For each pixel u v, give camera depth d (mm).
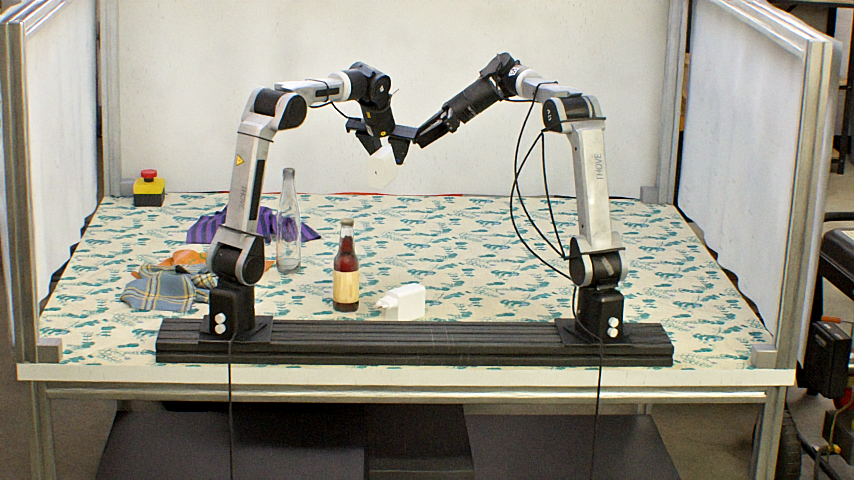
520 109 3549
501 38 3488
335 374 2551
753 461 2699
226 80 3483
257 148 2491
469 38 3490
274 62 3479
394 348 2555
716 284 3036
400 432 3088
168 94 3478
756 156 2893
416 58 3493
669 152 3562
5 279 2476
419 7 3455
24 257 2447
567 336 2602
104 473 3342
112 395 2550
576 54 3512
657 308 2887
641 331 2653
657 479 3413
